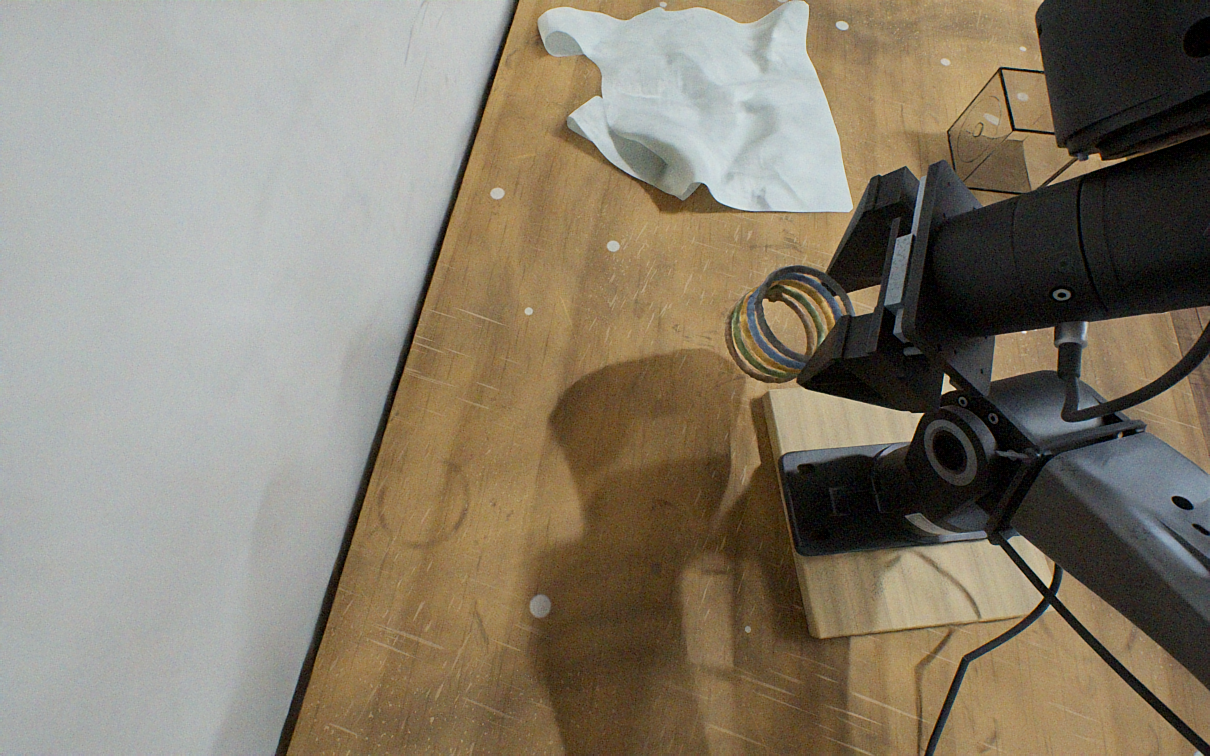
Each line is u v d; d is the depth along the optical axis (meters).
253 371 0.283
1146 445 0.242
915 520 0.348
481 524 0.393
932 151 0.544
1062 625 0.382
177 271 0.226
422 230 0.483
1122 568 0.220
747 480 0.412
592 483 0.407
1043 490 0.249
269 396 0.300
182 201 0.223
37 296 0.173
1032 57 0.602
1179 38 0.172
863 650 0.371
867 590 0.369
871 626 0.360
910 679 0.365
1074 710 0.362
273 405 0.305
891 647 0.372
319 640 0.400
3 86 0.155
